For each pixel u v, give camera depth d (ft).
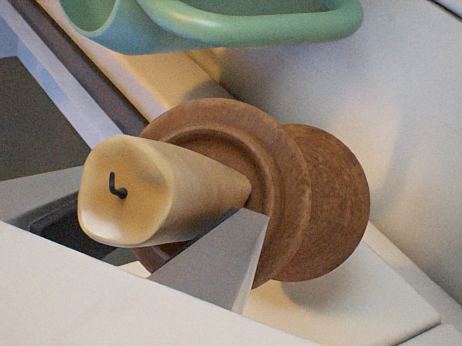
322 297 1.064
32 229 0.351
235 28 0.959
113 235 0.341
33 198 0.363
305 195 0.501
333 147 0.926
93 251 0.414
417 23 1.218
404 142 1.290
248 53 1.583
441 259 1.271
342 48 1.365
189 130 0.495
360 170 0.928
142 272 1.130
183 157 0.376
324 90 1.423
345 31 1.060
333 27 1.040
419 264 1.313
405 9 1.232
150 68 1.638
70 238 0.382
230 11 1.172
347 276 1.113
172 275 0.319
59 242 0.372
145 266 0.522
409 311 1.079
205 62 1.712
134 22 1.116
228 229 0.388
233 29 0.959
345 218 0.909
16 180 0.381
